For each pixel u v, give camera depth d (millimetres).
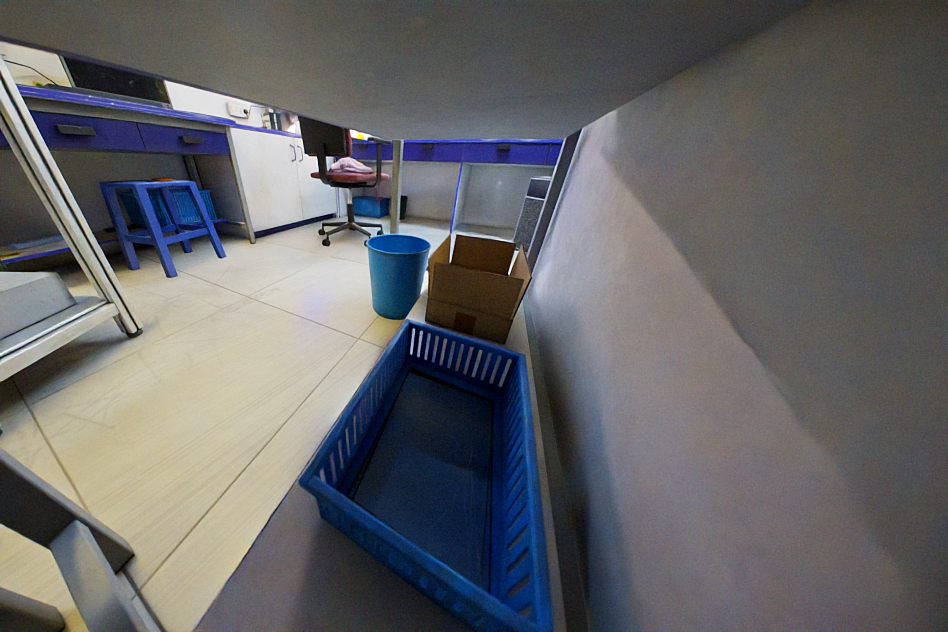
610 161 432
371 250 791
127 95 1225
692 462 172
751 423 142
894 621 79
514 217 2346
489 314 528
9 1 129
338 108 389
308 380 625
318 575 224
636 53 172
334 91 301
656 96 327
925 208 94
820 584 99
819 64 143
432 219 2723
